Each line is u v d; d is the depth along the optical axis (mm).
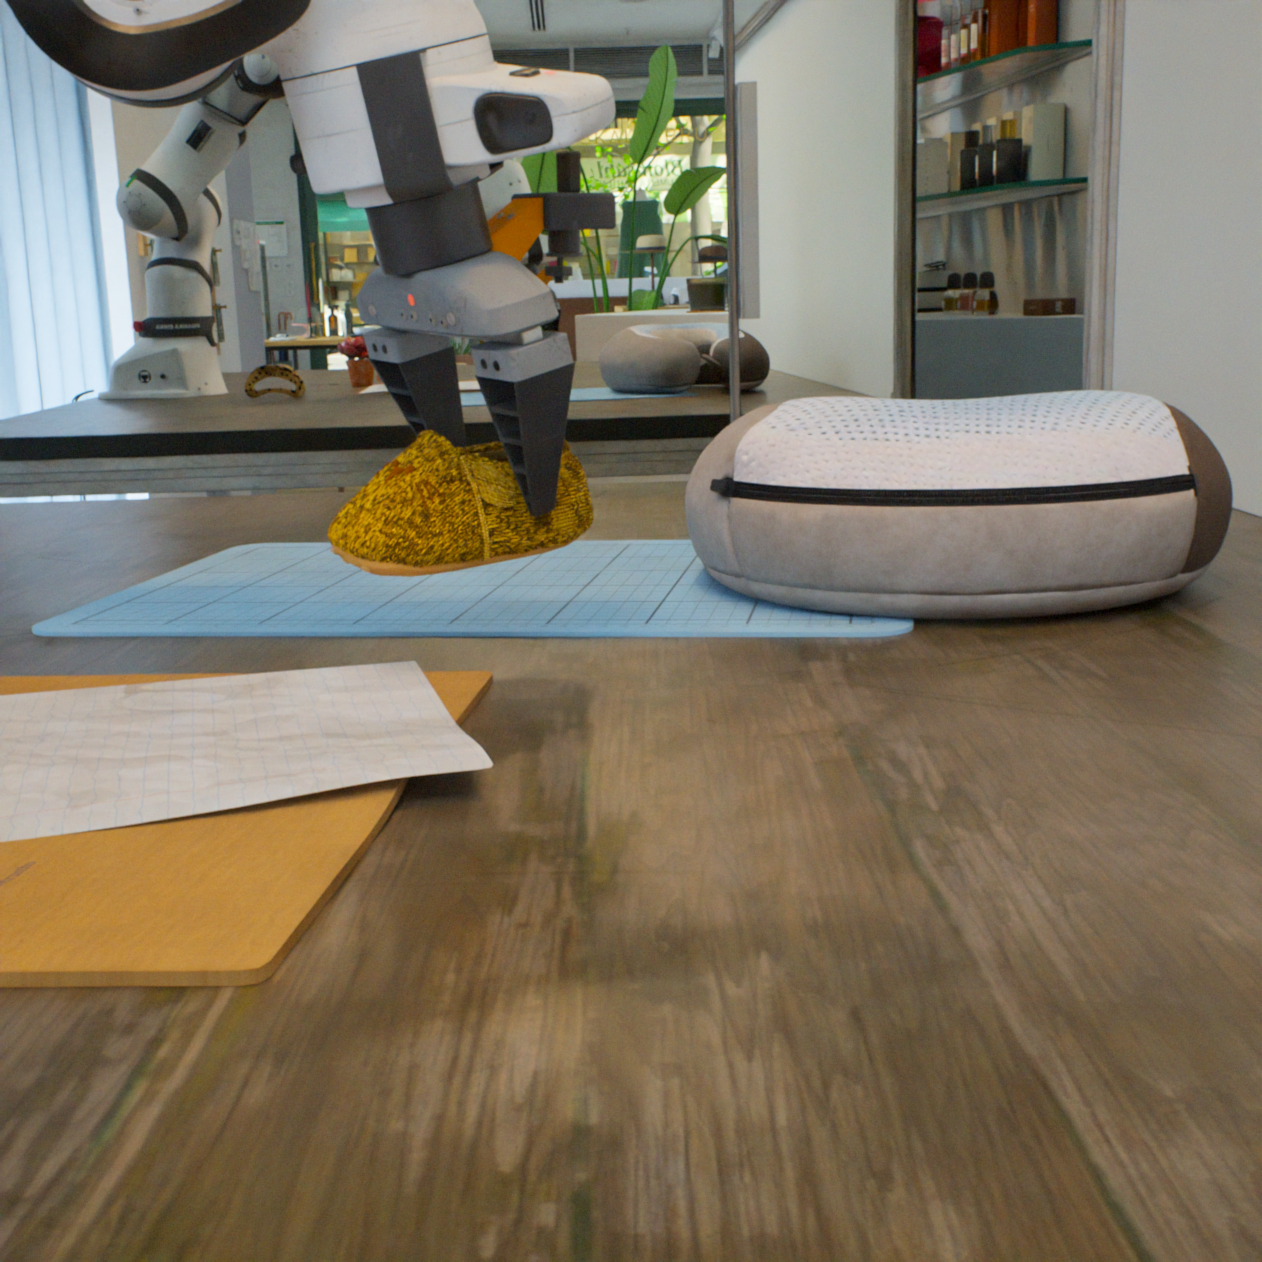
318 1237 303
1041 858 485
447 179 675
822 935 432
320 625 853
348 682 716
